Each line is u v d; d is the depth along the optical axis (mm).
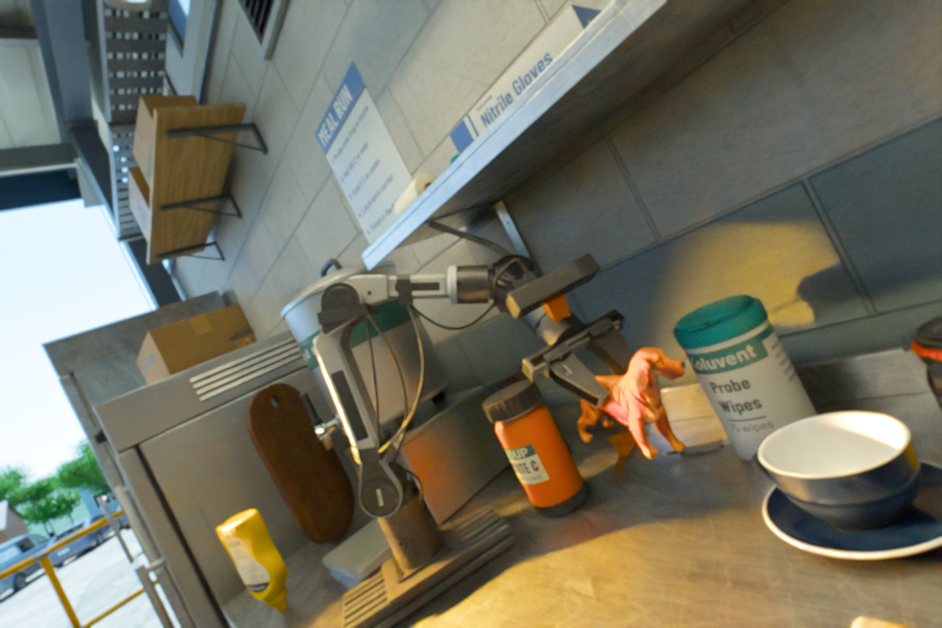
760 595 400
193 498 1115
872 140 522
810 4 519
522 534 691
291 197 1601
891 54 489
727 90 602
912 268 536
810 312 624
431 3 889
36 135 3760
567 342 582
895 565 367
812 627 352
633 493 652
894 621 328
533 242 917
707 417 764
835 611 355
